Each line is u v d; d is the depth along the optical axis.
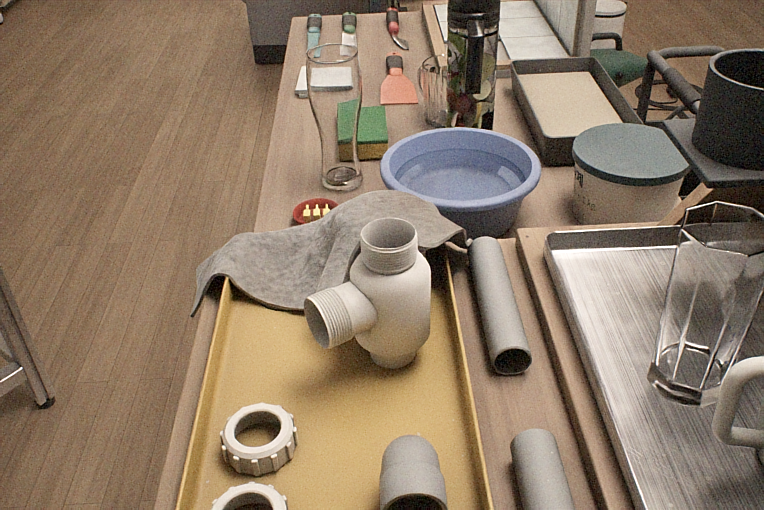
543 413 0.556
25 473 1.512
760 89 0.511
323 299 0.534
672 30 3.417
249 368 0.601
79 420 1.623
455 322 0.604
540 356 0.605
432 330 0.630
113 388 1.697
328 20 1.526
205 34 3.585
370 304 0.542
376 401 0.567
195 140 2.684
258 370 0.599
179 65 3.274
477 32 0.901
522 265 0.704
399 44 1.387
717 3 3.700
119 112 2.900
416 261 0.549
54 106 2.968
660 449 0.501
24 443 1.575
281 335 0.632
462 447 0.529
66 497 1.461
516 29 1.375
